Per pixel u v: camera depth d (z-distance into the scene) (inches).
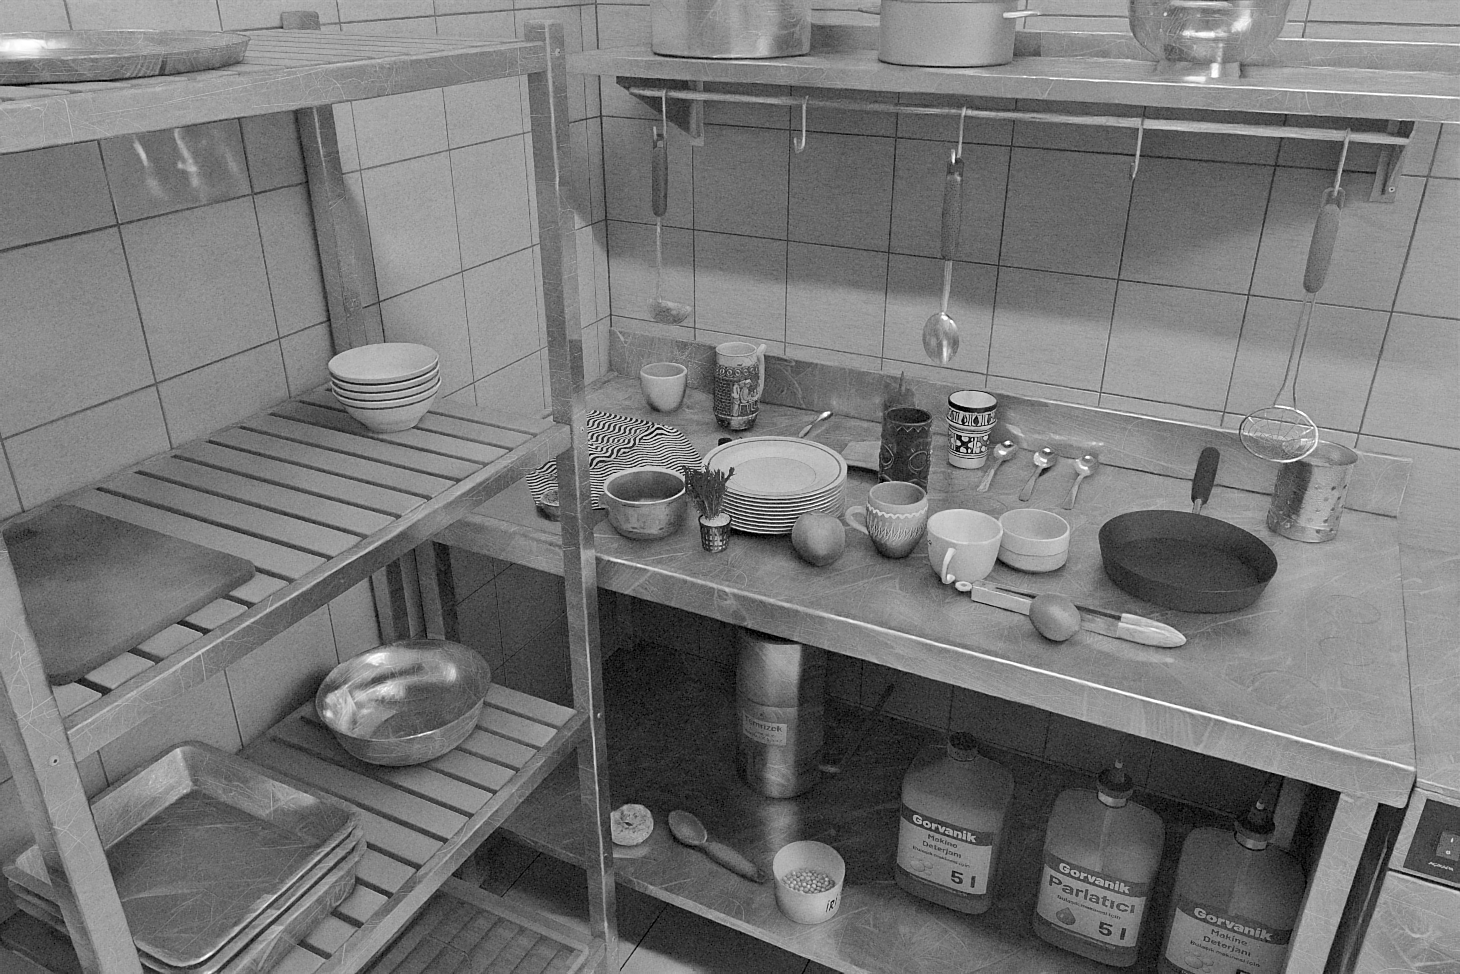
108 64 34.70
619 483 68.96
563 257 55.01
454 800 60.20
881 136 75.95
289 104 38.72
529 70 50.04
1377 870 53.30
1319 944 54.62
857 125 76.34
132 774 55.46
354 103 63.03
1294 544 66.51
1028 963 70.43
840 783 85.56
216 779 57.26
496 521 69.09
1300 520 66.37
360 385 55.40
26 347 49.06
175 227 54.45
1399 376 67.34
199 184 55.16
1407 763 48.21
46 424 50.63
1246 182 66.98
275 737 65.22
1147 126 59.71
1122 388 75.19
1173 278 70.98
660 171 72.61
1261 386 71.13
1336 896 53.19
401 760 60.80
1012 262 75.22
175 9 52.20
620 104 83.90
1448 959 51.43
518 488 73.17
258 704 65.50
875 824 81.57
